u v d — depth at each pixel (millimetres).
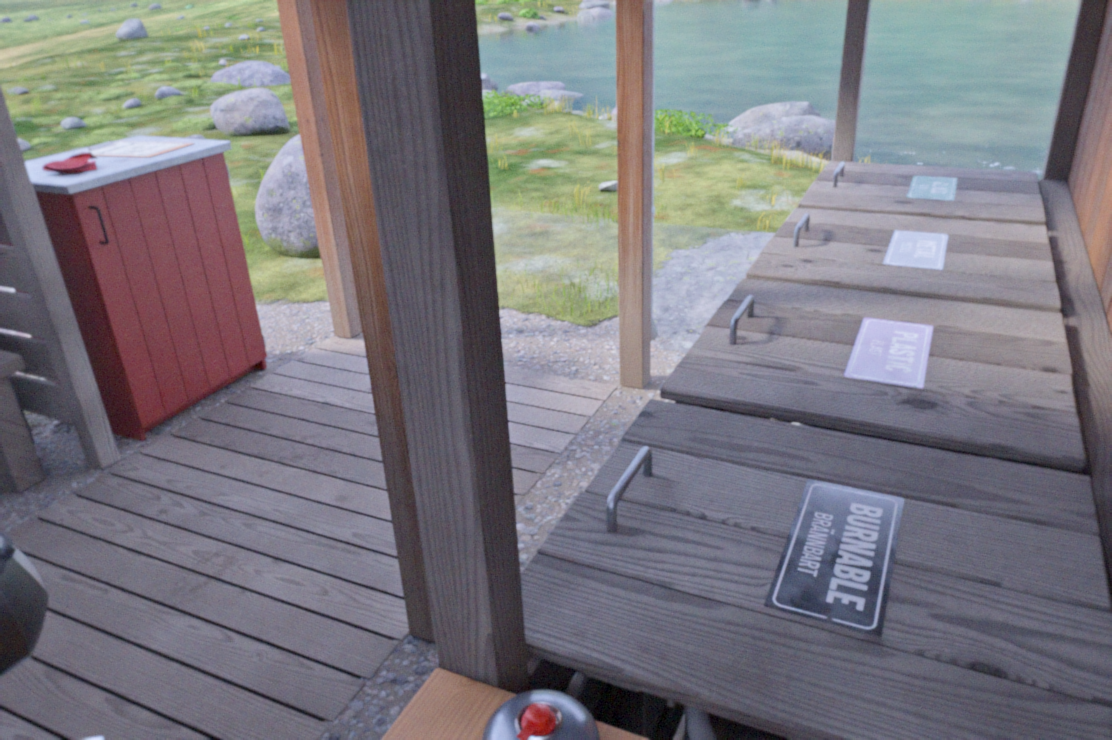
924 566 870
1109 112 1803
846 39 2383
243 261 3084
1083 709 700
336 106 1423
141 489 2558
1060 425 1107
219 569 2198
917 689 726
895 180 2282
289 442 2775
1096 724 686
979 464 1032
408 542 1819
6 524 2427
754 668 755
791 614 814
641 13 2463
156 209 2713
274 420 2915
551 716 605
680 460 1069
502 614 711
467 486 634
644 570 881
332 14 1351
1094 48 2149
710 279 3995
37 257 2369
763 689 733
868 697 720
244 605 2069
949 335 1373
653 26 2585
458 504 647
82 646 1965
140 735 1727
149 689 1838
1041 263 1656
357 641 1942
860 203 2094
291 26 3004
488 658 710
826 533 923
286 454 2707
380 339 1604
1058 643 766
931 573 858
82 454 2767
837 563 877
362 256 1537
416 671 1856
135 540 2327
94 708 1796
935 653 762
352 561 2205
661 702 1419
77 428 2624
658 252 4388
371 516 2389
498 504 672
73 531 2396
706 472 1042
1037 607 808
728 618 813
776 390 1227
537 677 808
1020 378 1229
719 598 841
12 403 2500
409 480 1735
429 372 603
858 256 1739
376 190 555
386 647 1921
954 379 1235
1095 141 1927
